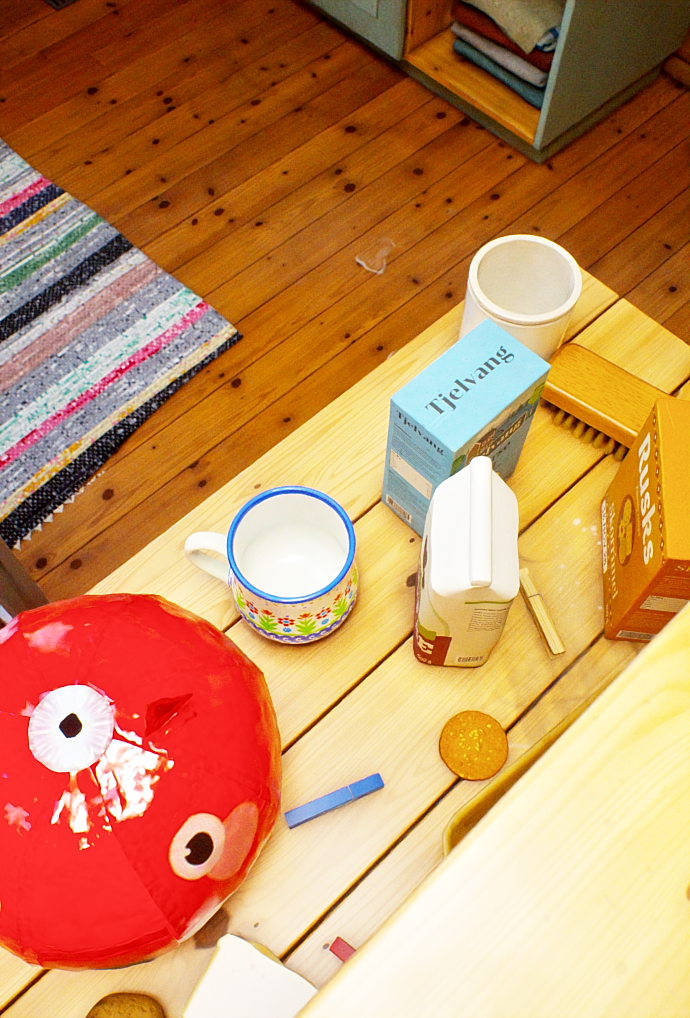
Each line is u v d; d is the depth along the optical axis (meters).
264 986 0.552
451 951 0.221
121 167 1.938
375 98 2.038
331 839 0.621
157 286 1.777
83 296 1.765
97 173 1.929
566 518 0.735
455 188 1.906
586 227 1.854
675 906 0.225
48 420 1.631
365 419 0.780
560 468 0.757
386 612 0.698
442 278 1.791
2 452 1.600
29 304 1.756
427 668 0.677
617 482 0.691
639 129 1.989
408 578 0.711
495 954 0.221
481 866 0.230
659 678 0.253
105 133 1.987
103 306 1.754
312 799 0.633
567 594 0.704
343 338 1.722
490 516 0.546
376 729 0.656
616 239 1.838
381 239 1.840
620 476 0.684
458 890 0.227
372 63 2.094
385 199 1.892
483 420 0.599
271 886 0.607
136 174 1.928
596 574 0.712
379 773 0.631
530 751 0.564
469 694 0.668
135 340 1.715
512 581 0.553
